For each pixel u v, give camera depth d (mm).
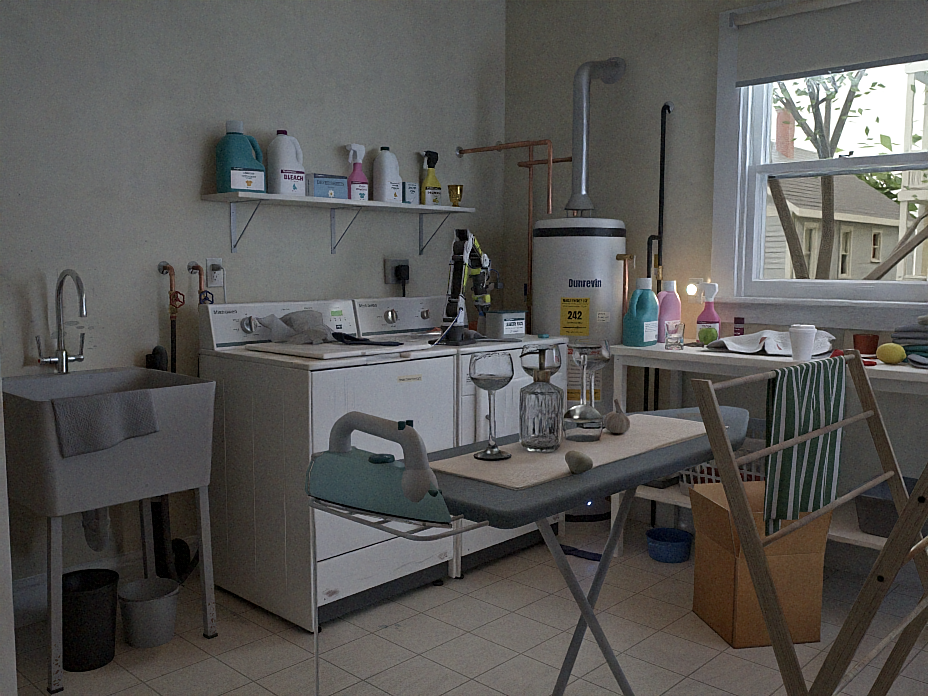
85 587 2724
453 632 2873
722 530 2793
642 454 1635
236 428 3040
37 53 2831
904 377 2752
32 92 2828
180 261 3254
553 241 3805
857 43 3266
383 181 3810
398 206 3683
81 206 2970
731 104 3653
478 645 2776
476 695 2456
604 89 4108
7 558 1868
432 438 3154
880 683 1934
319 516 2795
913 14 3127
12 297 2828
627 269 3798
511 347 3427
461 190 3990
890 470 1901
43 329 2907
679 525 3971
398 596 3180
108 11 2991
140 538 3216
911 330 2961
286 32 3525
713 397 1416
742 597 2741
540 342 3561
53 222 2906
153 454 2602
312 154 3663
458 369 3225
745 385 3718
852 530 3026
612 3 4044
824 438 1794
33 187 2852
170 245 3220
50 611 2439
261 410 2922
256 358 2921
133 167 3095
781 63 3472
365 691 2476
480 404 3274
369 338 3390
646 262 4015
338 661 2661
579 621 1798
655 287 3991
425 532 3162
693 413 2081
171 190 3208
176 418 2643
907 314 3235
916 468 3266
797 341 3006
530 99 4420
